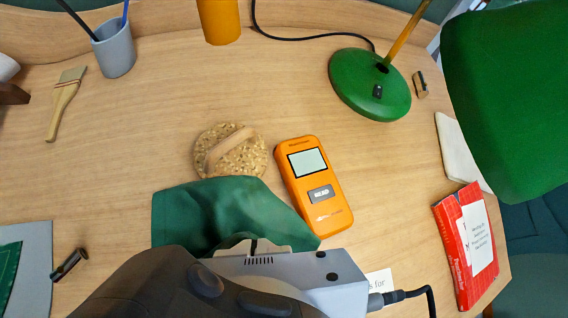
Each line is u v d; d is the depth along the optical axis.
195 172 0.306
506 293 1.103
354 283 0.109
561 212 0.780
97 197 0.261
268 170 0.331
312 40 0.459
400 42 0.339
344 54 0.423
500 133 0.087
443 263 0.337
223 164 0.304
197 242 0.265
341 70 0.403
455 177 0.398
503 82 0.079
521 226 0.970
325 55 0.448
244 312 0.063
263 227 0.268
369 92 0.394
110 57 0.283
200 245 0.265
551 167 0.077
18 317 0.175
